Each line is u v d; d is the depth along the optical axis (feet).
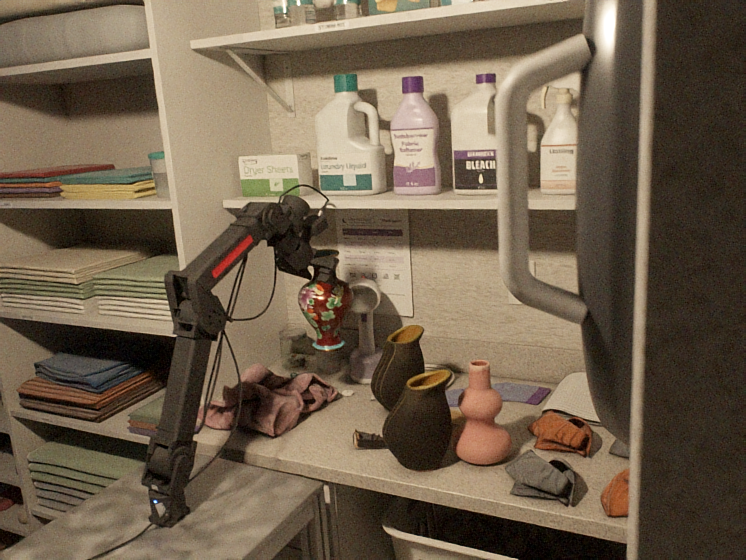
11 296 6.542
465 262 5.683
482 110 4.714
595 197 1.293
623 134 1.234
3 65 5.848
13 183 6.309
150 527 3.969
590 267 1.349
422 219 5.761
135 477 4.547
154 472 4.010
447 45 5.309
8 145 6.666
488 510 3.991
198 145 5.358
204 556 3.672
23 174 6.169
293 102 6.023
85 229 7.540
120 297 5.939
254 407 5.115
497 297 5.633
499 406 4.302
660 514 1.068
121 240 7.338
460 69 5.310
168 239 7.035
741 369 0.964
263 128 6.118
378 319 6.193
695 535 1.052
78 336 7.528
